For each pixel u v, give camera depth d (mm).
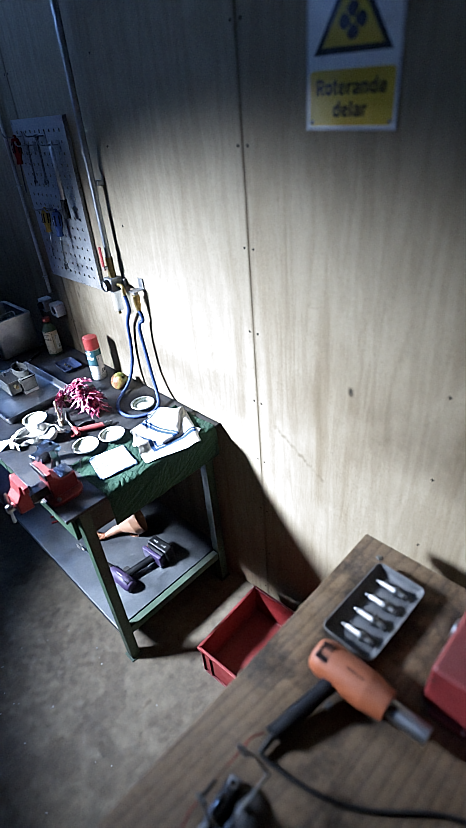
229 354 1554
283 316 1309
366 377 1204
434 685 875
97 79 1391
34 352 2419
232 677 1725
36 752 1693
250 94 1062
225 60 1065
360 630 1060
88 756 1673
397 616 1081
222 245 1348
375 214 989
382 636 1044
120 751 1681
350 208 1023
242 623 2050
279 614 2000
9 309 2483
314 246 1133
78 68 1428
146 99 1292
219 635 1919
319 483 1533
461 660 863
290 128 1033
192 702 1807
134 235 1621
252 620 2071
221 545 2150
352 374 1232
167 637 2038
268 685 979
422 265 969
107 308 1991
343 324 1179
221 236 1334
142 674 1911
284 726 882
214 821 776
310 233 1124
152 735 1719
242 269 1336
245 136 1124
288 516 1748
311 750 873
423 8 761
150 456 1637
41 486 1459
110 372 2176
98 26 1289
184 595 2207
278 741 886
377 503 1386
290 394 1435
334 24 867
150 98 1280
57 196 1829
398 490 1303
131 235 1633
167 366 1864
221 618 2096
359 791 814
